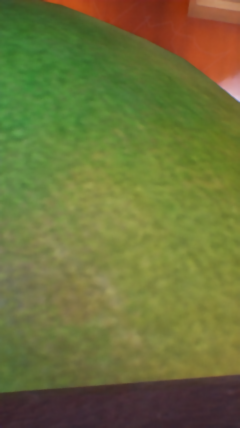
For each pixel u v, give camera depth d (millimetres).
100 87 121
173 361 106
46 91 119
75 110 118
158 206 112
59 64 122
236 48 279
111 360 105
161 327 107
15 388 103
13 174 112
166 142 119
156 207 112
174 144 119
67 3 278
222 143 123
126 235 110
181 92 128
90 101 119
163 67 133
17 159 113
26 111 117
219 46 279
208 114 127
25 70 121
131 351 105
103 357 105
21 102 117
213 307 109
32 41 125
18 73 120
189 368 106
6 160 113
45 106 117
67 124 116
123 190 113
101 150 115
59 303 106
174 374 105
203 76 142
